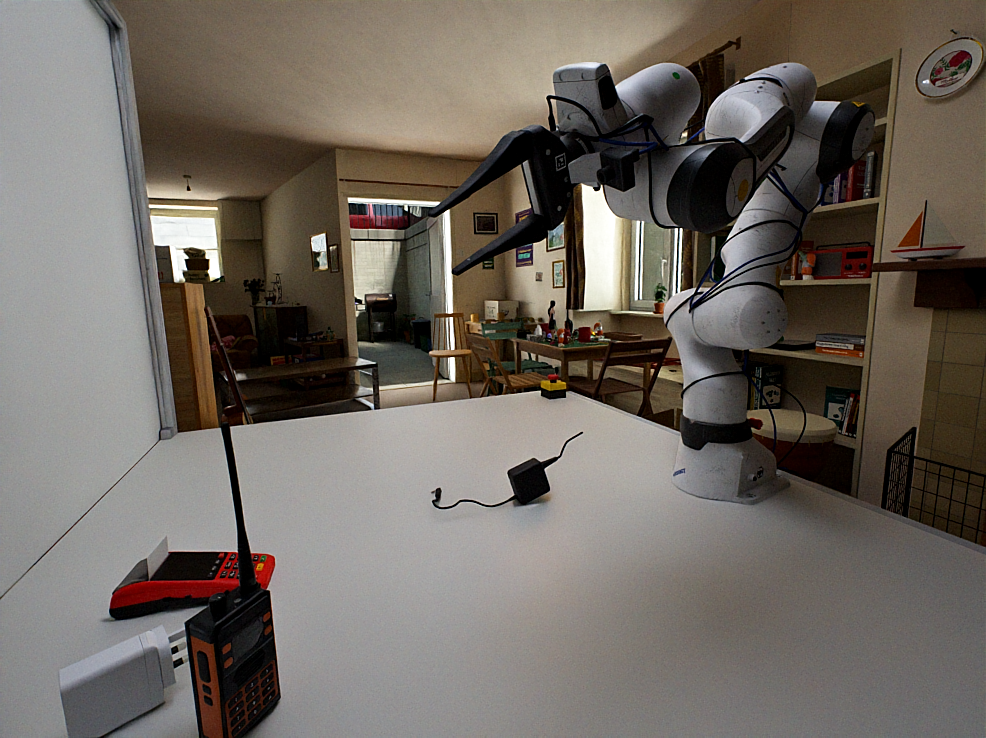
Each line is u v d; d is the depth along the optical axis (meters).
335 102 3.439
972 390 1.427
